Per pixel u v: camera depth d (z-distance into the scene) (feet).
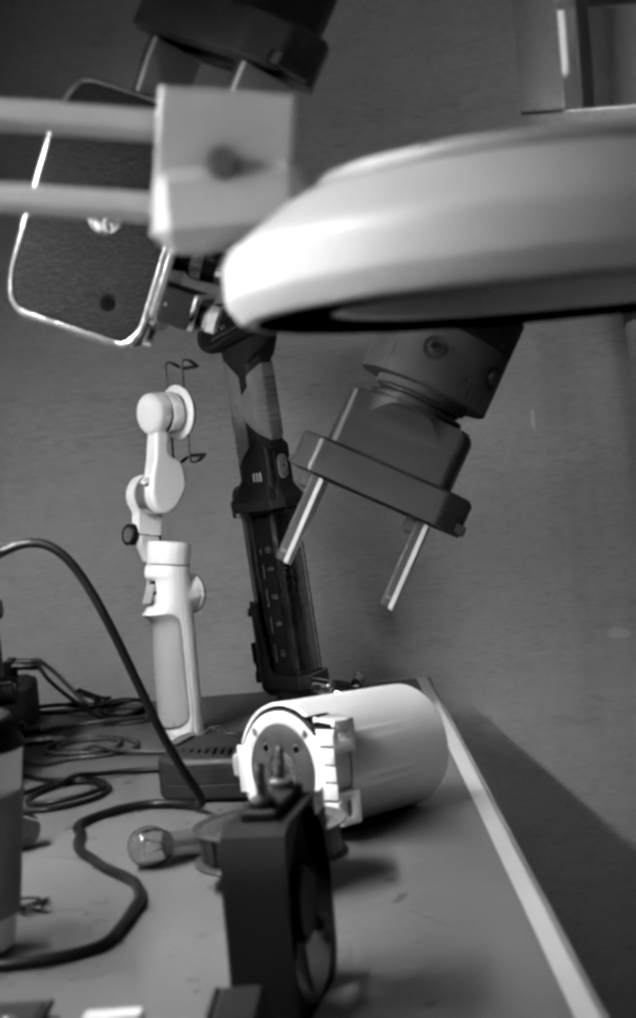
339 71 5.387
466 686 5.485
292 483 4.631
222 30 2.647
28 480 5.435
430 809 3.234
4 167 5.388
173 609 4.198
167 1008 2.201
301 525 3.550
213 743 3.552
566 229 1.185
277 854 2.039
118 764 3.992
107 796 3.623
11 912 2.485
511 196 1.191
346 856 2.924
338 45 5.383
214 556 5.455
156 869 2.946
